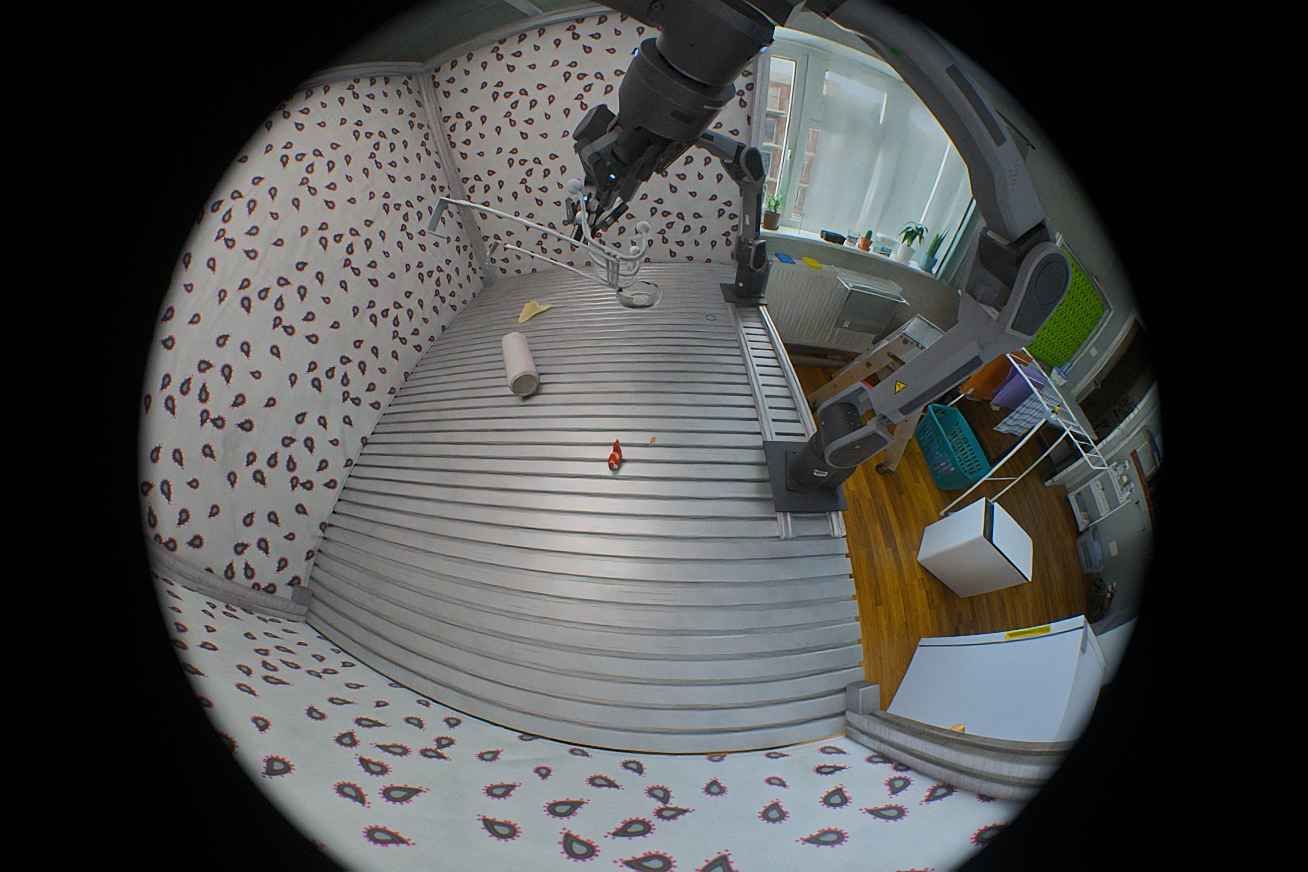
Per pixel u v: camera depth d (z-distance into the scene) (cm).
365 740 11.9
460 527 42.8
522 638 34.5
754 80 37.5
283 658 14.5
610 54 33.1
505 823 9.7
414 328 68.0
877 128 66.5
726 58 6.1
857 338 167.3
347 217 33.1
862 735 20.5
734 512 43.0
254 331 20.4
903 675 80.7
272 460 28.7
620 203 35.2
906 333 90.5
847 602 33.9
